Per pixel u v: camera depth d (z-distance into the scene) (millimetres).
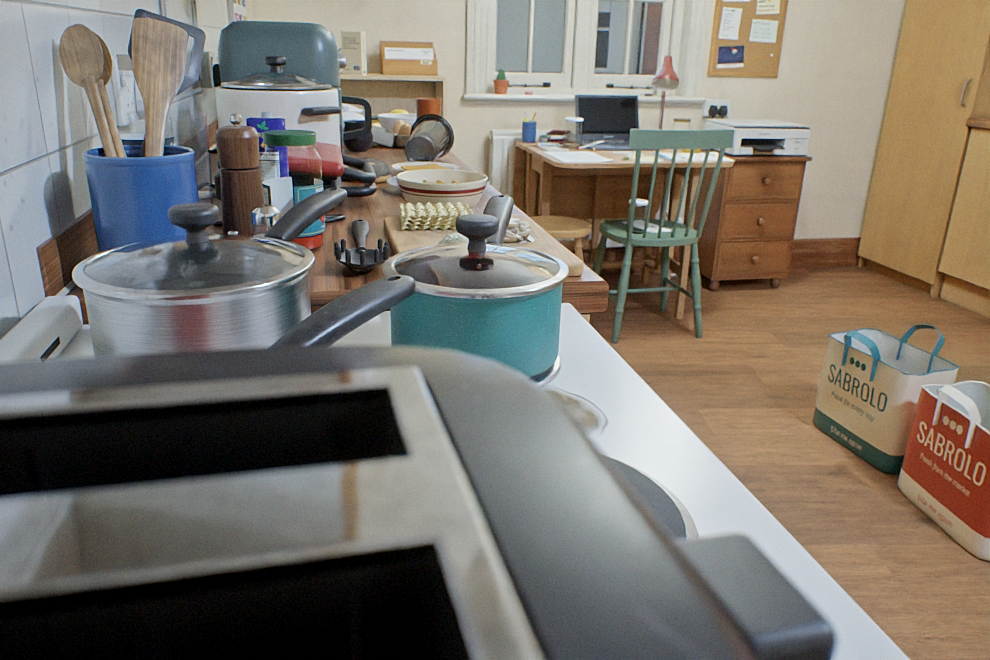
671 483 523
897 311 3740
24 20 758
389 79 3355
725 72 3970
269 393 157
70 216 863
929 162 3918
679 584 106
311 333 494
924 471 2074
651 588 105
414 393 158
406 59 3428
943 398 1987
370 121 1831
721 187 3772
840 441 2436
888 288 4109
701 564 153
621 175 3896
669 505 481
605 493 127
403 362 176
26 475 150
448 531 114
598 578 106
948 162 3798
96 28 1000
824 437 2484
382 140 2002
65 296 752
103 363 170
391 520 116
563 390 660
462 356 181
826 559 1882
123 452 153
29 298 735
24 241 730
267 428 160
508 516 119
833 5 3981
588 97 3646
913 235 4051
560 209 3889
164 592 104
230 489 122
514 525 117
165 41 862
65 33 827
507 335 630
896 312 3725
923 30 3914
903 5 4063
